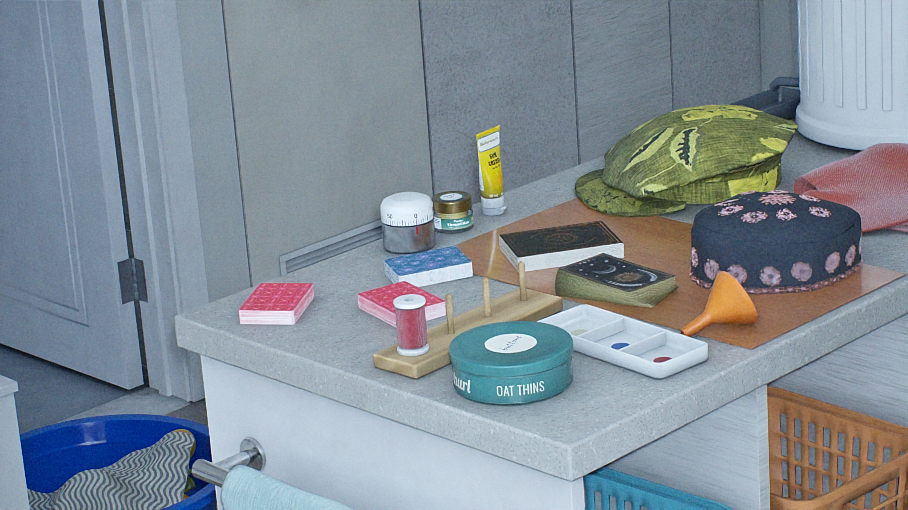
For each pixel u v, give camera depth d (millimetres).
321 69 4921
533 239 2769
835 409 2772
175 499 4164
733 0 5847
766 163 2895
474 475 2394
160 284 4781
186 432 4281
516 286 2680
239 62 4760
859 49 3015
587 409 2331
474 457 2386
